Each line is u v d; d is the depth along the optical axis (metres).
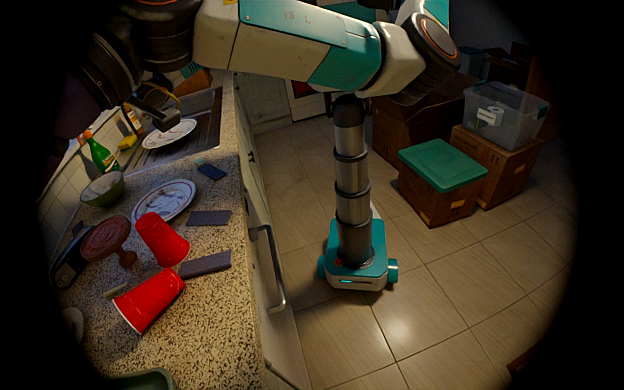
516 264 1.245
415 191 1.593
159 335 0.382
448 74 0.287
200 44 0.186
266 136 2.948
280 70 0.231
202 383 0.319
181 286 0.425
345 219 0.991
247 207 0.772
